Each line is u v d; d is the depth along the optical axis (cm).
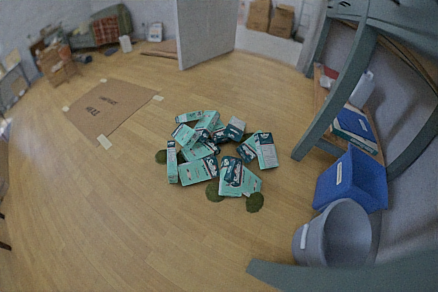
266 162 66.2
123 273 40.7
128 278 39.7
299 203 58.9
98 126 88.2
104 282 36.5
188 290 39.0
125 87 117.6
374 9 11.5
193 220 56.1
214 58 153.7
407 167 30.0
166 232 52.7
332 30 93.2
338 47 100.7
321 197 52.4
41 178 61.8
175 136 75.3
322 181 58.7
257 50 179.4
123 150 77.0
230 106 99.7
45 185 59.4
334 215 42.6
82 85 129.6
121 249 46.8
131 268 42.5
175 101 103.1
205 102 102.2
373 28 17.3
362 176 48.5
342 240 38.3
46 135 84.6
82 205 56.2
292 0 206.7
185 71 132.7
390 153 48.0
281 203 59.5
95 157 73.6
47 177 62.9
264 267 32.3
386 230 30.0
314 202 56.3
